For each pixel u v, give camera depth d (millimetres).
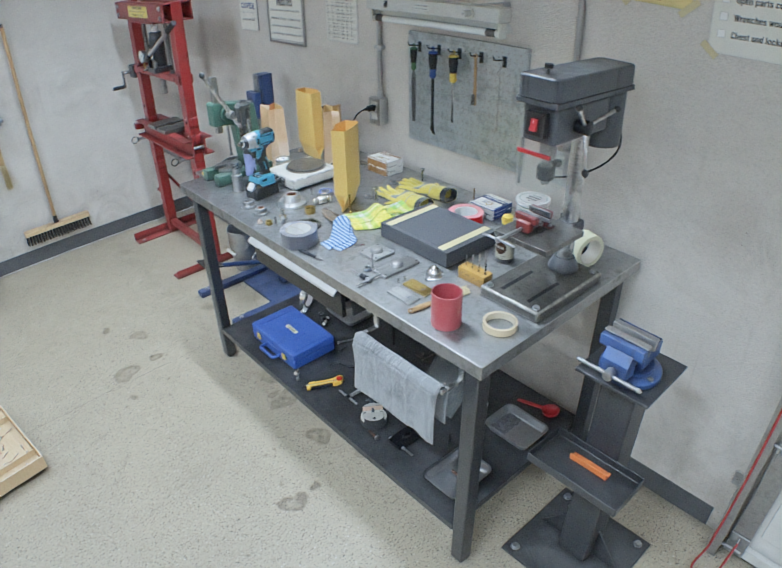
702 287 1729
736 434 1821
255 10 2885
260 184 2236
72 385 2740
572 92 1309
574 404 2340
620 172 1790
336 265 1831
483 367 1423
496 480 2042
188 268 3561
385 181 2389
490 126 2080
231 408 2616
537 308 1558
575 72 1340
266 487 2250
